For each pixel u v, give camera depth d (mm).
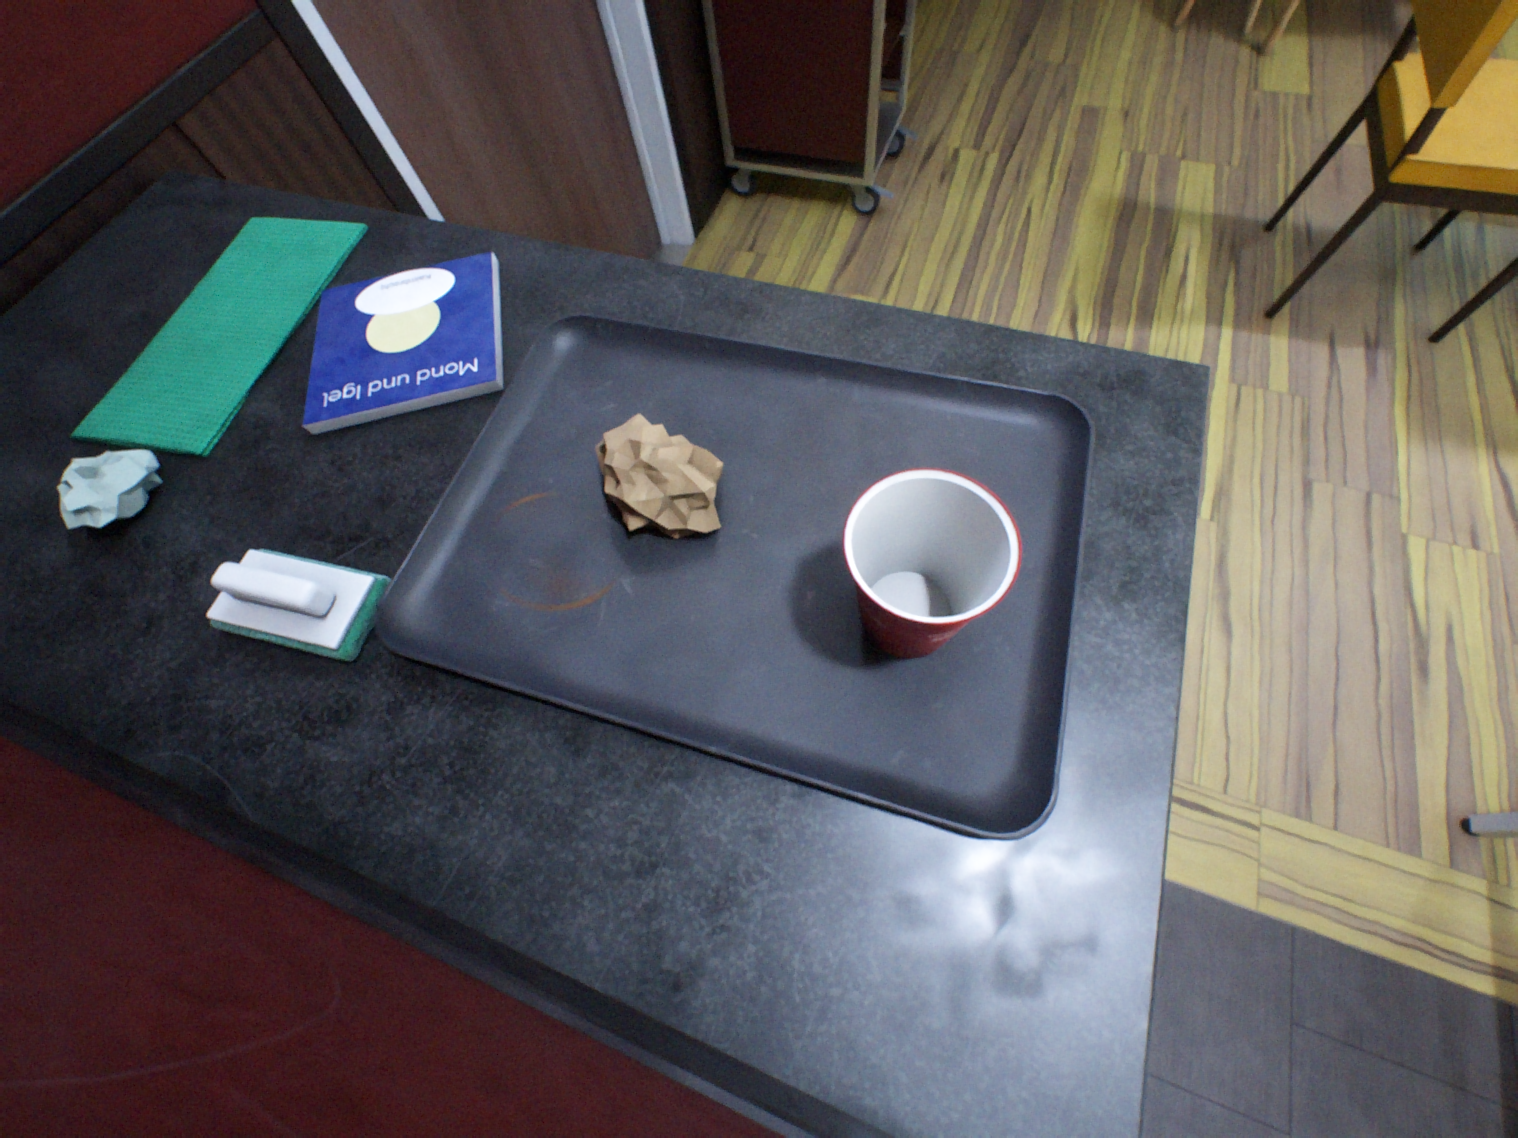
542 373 536
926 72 2416
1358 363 1661
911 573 424
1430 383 1615
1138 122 2175
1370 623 1364
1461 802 1203
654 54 1616
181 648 459
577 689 411
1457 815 1194
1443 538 1433
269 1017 211
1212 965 1126
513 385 517
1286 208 1823
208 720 432
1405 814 1202
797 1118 276
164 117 742
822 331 541
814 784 360
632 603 439
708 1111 266
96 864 270
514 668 422
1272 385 1654
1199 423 468
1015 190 2076
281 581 420
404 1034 233
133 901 251
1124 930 334
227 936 253
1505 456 1508
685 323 559
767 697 402
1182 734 1299
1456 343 1662
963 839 360
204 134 784
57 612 482
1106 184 2051
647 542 459
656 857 370
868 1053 321
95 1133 143
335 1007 233
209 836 348
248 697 437
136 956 216
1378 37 2267
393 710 424
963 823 345
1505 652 1314
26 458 556
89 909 233
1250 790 1243
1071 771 371
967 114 2278
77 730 437
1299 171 1999
